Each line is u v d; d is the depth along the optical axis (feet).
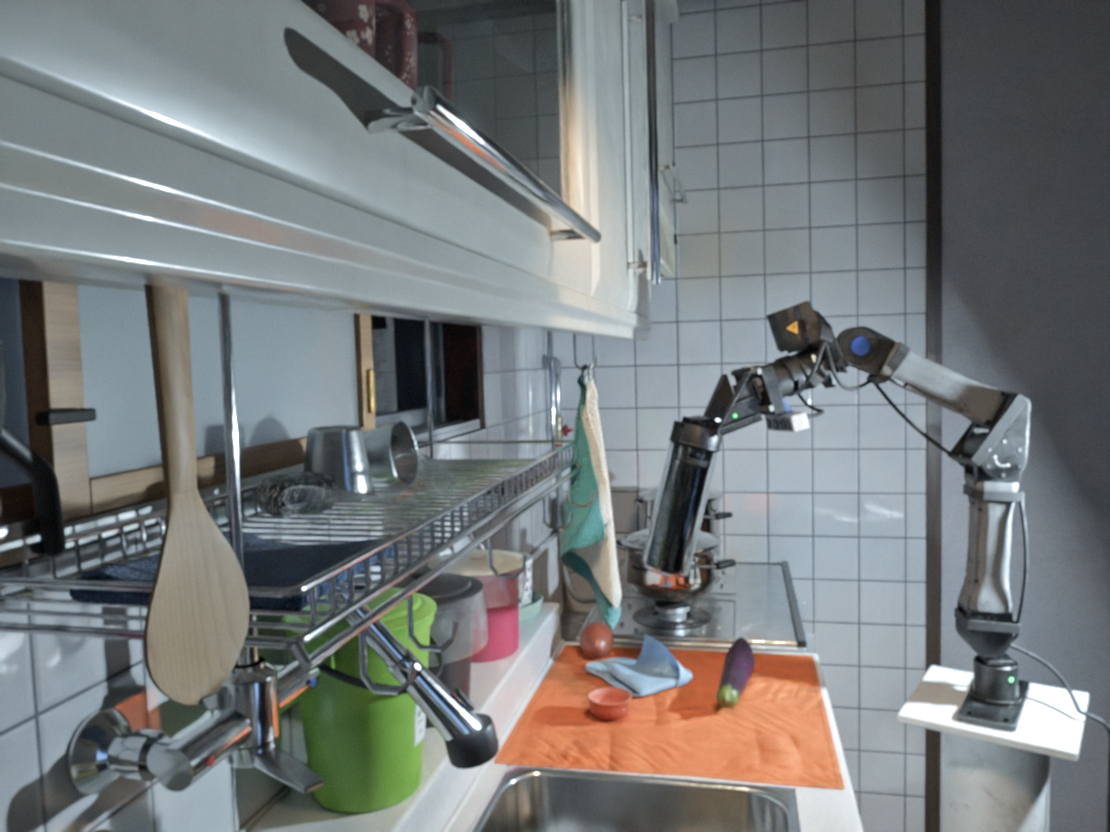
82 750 1.964
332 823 2.666
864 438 6.481
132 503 2.235
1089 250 6.052
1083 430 6.140
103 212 0.697
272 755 2.145
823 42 6.354
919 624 6.483
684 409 6.770
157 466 2.340
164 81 0.742
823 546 6.603
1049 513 6.227
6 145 0.578
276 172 0.944
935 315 6.289
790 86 6.428
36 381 1.972
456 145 1.495
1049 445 6.197
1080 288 6.082
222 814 2.538
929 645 6.455
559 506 6.832
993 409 3.859
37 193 0.630
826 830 2.964
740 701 4.089
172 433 1.154
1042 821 3.865
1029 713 3.916
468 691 3.475
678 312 6.729
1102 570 6.173
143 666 2.214
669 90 6.336
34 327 1.964
